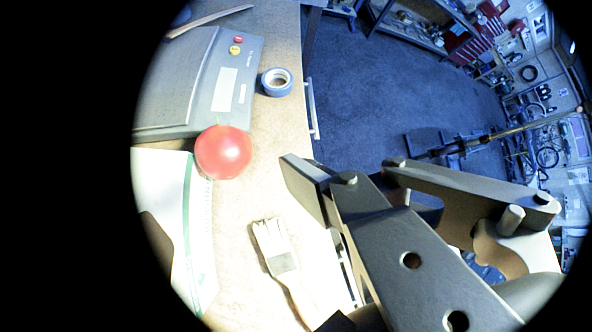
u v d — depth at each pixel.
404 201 0.053
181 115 0.102
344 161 1.175
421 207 0.057
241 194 0.152
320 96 1.206
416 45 2.202
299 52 0.229
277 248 0.147
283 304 0.135
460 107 2.322
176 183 0.080
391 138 1.437
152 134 0.086
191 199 0.094
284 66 0.212
